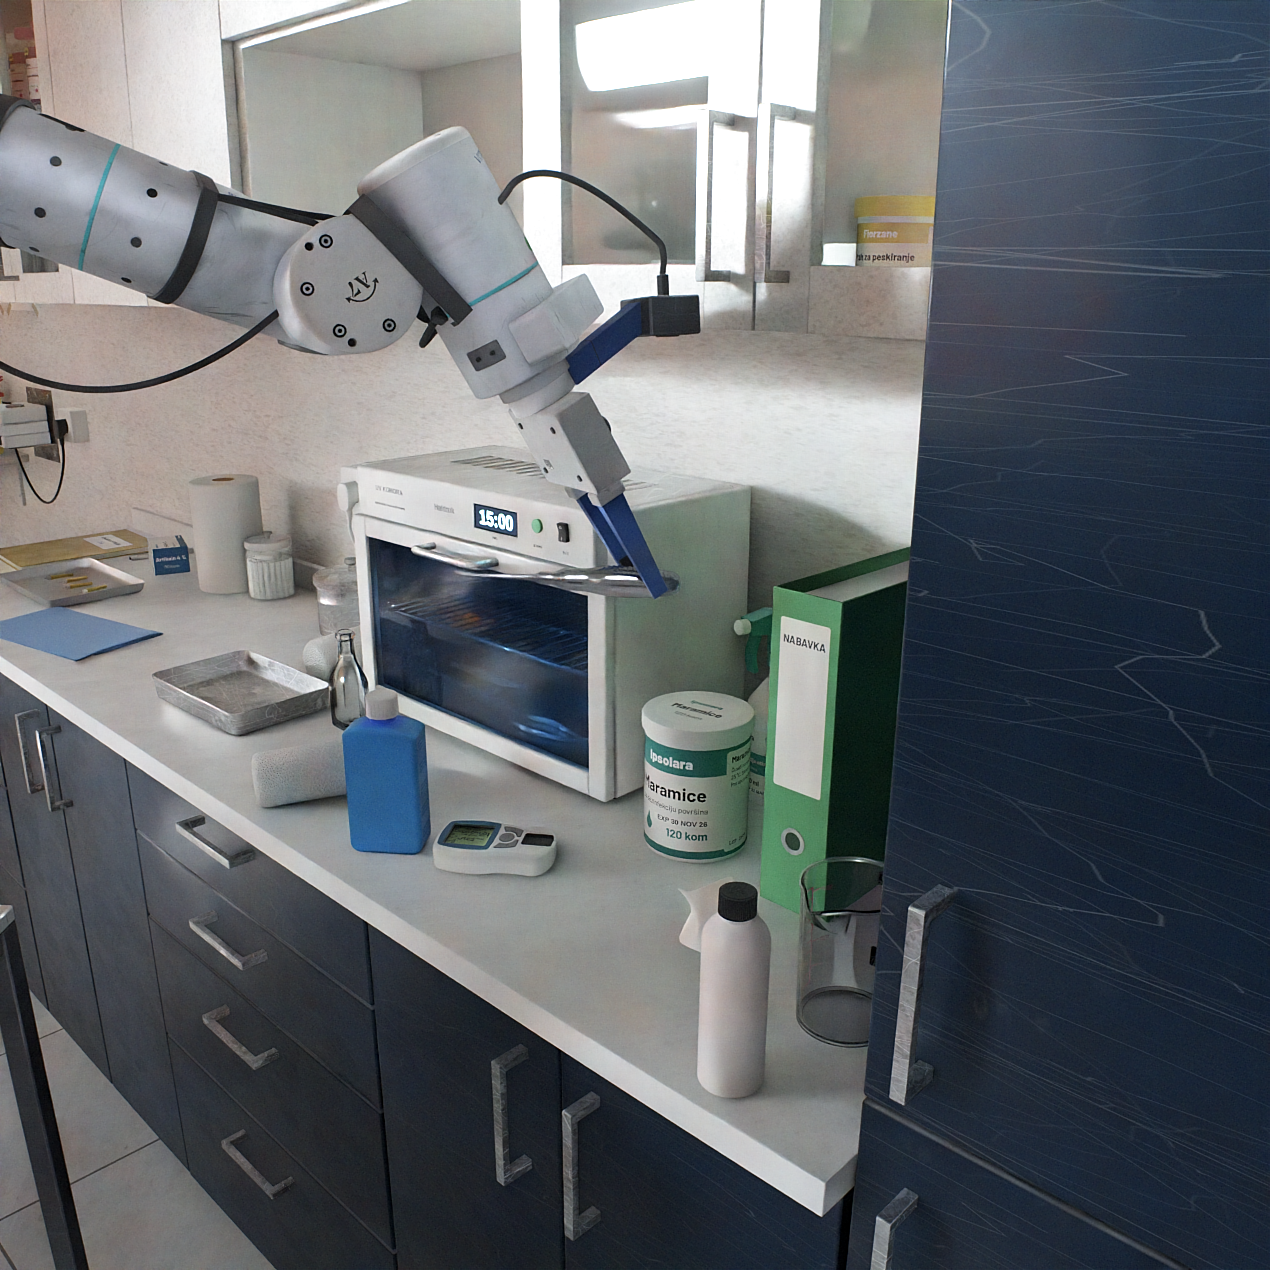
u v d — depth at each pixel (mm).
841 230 1257
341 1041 1308
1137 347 542
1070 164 545
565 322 879
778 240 951
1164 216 520
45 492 3195
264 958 1397
